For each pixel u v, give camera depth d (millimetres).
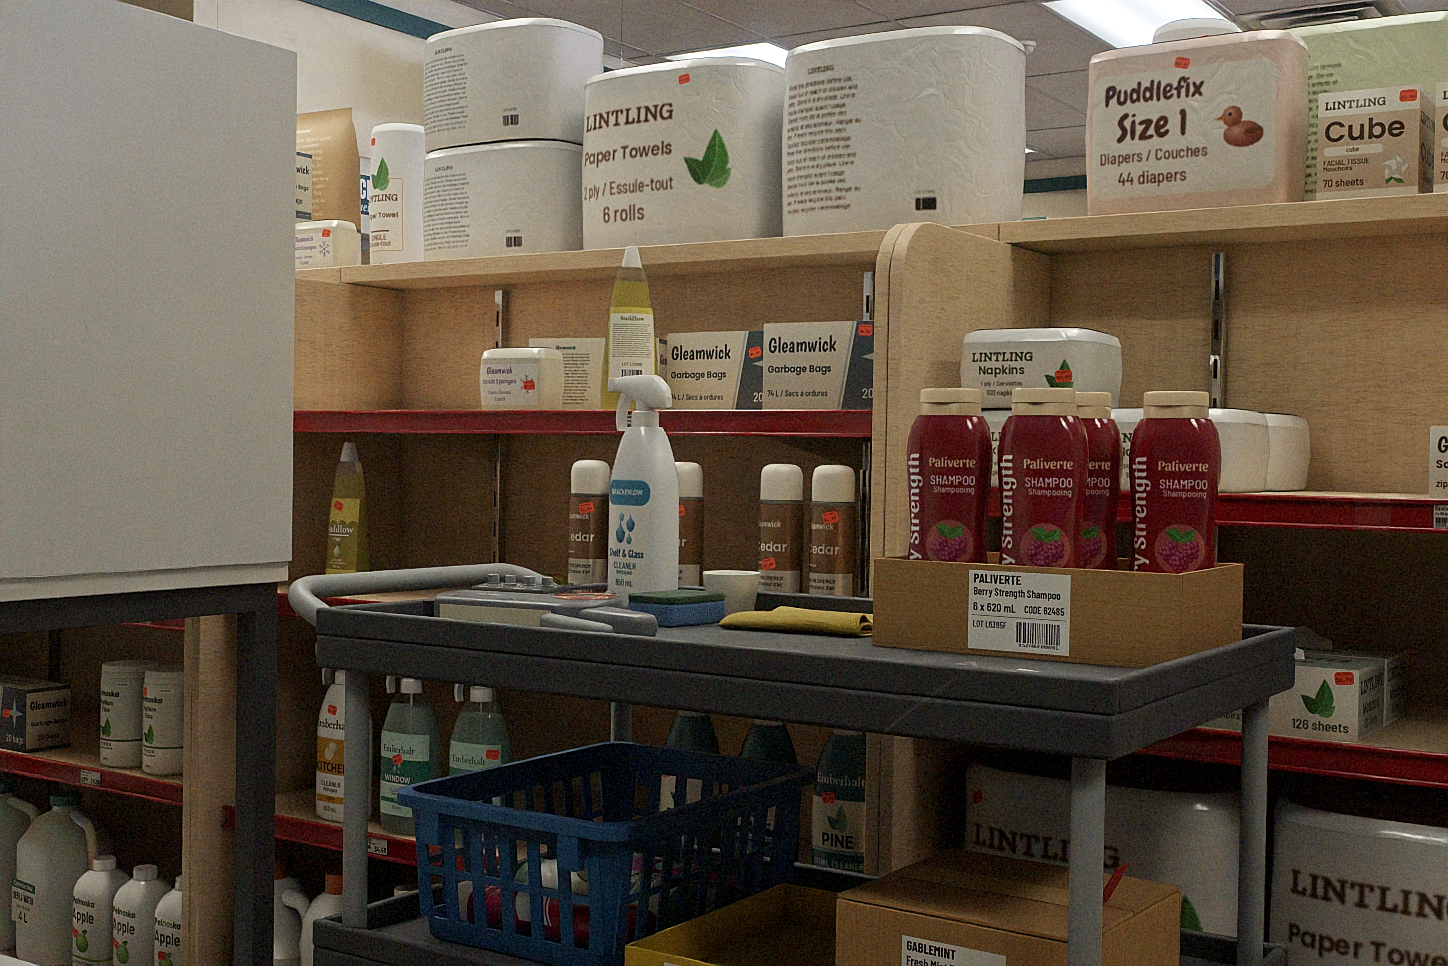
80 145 2062
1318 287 2079
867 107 2318
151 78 2149
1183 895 1822
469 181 2738
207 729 2600
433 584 1942
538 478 2768
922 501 1623
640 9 6850
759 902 1713
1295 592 2098
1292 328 2097
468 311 2849
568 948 1589
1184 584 1468
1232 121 2022
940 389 1614
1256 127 2007
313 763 2786
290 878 2638
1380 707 1791
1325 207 1948
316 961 1659
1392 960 1692
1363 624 2053
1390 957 1693
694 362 2339
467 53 2736
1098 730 1213
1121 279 2218
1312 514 1716
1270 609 2115
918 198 2285
